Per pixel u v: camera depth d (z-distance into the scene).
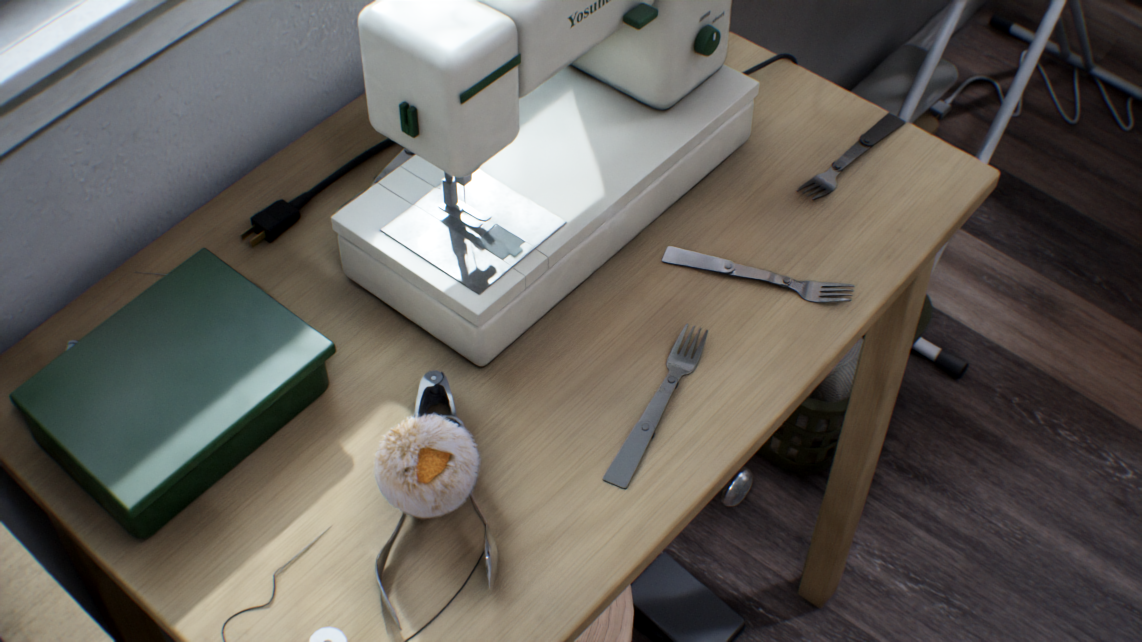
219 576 0.955
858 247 1.170
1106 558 1.811
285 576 0.956
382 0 0.949
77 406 0.983
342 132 1.268
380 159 1.243
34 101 0.991
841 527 1.629
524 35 0.958
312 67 1.250
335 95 1.296
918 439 1.954
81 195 1.098
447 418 1.019
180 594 0.944
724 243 1.173
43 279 1.109
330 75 1.276
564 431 1.042
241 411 0.981
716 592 1.791
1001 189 2.303
